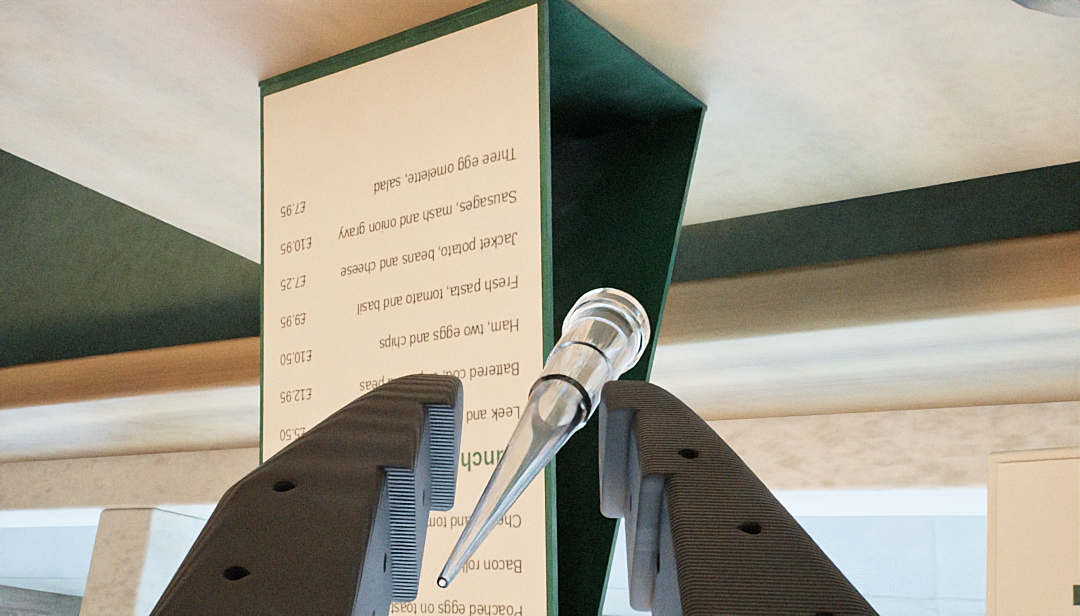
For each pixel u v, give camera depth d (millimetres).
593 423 345
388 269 348
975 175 401
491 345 323
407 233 345
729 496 99
